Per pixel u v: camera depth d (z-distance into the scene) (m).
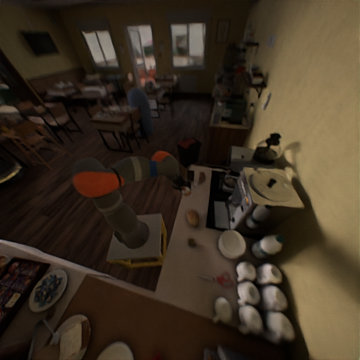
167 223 1.828
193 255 0.901
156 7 4.214
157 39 4.765
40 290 0.769
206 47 4.606
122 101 5.537
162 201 2.077
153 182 2.358
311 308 0.546
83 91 4.167
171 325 0.686
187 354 0.622
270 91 1.339
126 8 4.391
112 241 1.133
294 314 0.623
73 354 0.601
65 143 3.390
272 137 0.830
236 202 0.906
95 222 1.878
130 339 0.659
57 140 3.511
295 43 1.008
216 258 0.884
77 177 0.511
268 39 1.660
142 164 0.663
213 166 2.506
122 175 0.597
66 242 1.705
